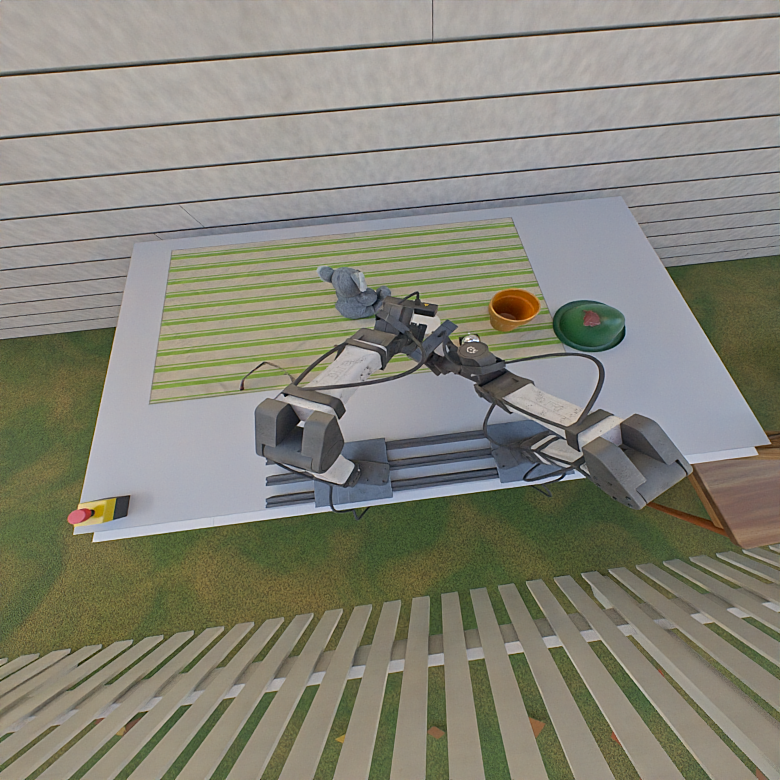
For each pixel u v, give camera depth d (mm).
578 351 819
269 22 550
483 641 885
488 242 961
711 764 523
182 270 929
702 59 700
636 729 594
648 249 947
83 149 726
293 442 329
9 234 948
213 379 797
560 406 369
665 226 1358
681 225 1366
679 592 995
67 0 495
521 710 662
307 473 681
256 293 896
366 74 647
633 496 287
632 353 816
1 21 509
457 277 912
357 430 745
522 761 564
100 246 1047
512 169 942
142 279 919
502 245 956
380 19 565
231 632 1087
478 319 858
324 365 809
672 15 613
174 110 669
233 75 620
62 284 1229
